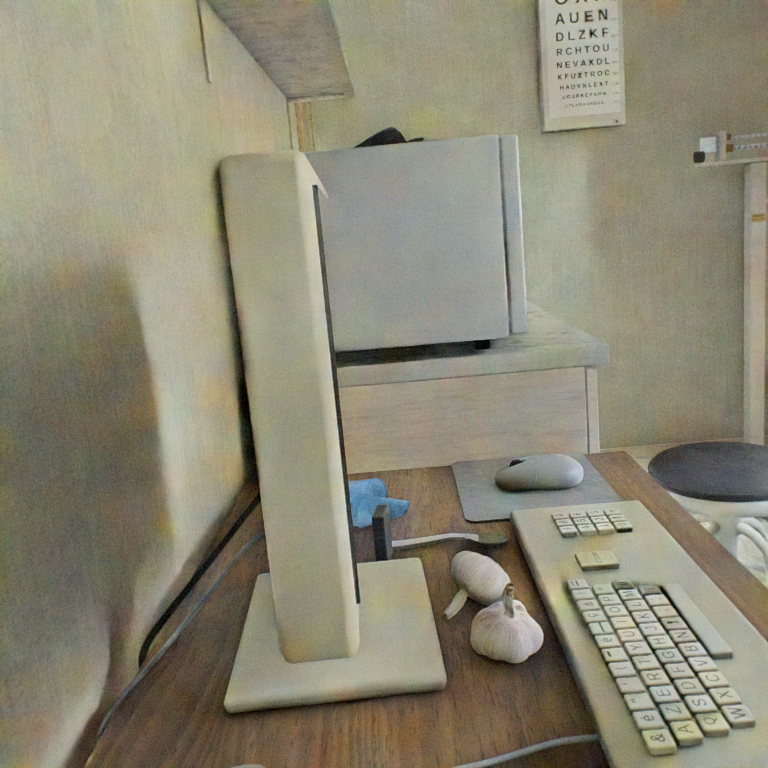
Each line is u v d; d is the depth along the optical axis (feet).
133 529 2.420
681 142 9.512
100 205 2.378
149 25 3.064
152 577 2.554
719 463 5.489
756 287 9.439
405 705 1.865
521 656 1.942
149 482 2.604
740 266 9.811
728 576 2.354
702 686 1.729
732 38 9.270
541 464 3.176
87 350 2.184
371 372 3.929
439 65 9.346
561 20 9.024
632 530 2.588
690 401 10.166
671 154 9.541
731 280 9.847
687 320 9.952
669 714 1.620
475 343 4.093
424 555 2.698
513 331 3.973
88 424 2.147
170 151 3.209
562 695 1.849
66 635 1.907
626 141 9.513
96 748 1.810
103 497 2.207
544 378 3.931
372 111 9.456
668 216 9.691
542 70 9.140
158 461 2.716
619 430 10.249
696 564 2.332
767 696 1.685
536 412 3.967
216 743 1.788
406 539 2.850
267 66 5.876
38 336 1.896
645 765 1.511
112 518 2.260
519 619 1.989
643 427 10.239
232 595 2.527
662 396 10.154
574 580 2.244
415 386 3.943
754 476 5.225
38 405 1.865
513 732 1.732
